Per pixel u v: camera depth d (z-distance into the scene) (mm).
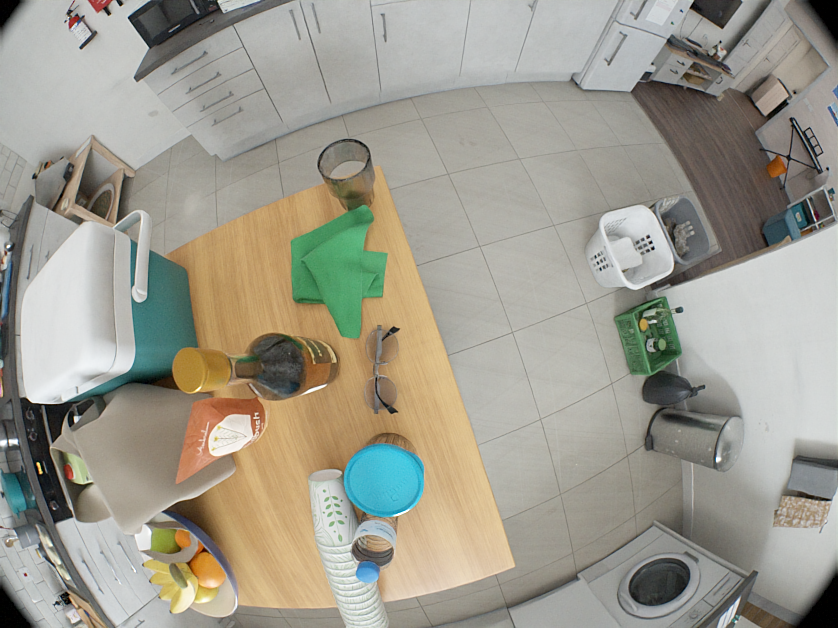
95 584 354
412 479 339
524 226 1453
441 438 435
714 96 1844
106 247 267
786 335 526
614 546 1137
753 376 716
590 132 1583
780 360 560
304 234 486
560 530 1179
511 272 1411
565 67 1462
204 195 1503
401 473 341
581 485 1223
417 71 1354
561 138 1564
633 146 1578
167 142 1540
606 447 1255
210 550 315
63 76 475
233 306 470
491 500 415
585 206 1480
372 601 326
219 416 310
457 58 1312
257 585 373
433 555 397
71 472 220
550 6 959
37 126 554
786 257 484
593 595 857
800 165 1221
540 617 866
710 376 995
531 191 1490
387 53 1180
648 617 535
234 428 335
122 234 306
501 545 399
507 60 1374
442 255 1425
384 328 464
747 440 724
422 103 1600
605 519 1178
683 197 1217
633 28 980
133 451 245
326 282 443
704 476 1008
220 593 330
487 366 1335
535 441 1271
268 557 389
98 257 250
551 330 1362
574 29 1119
